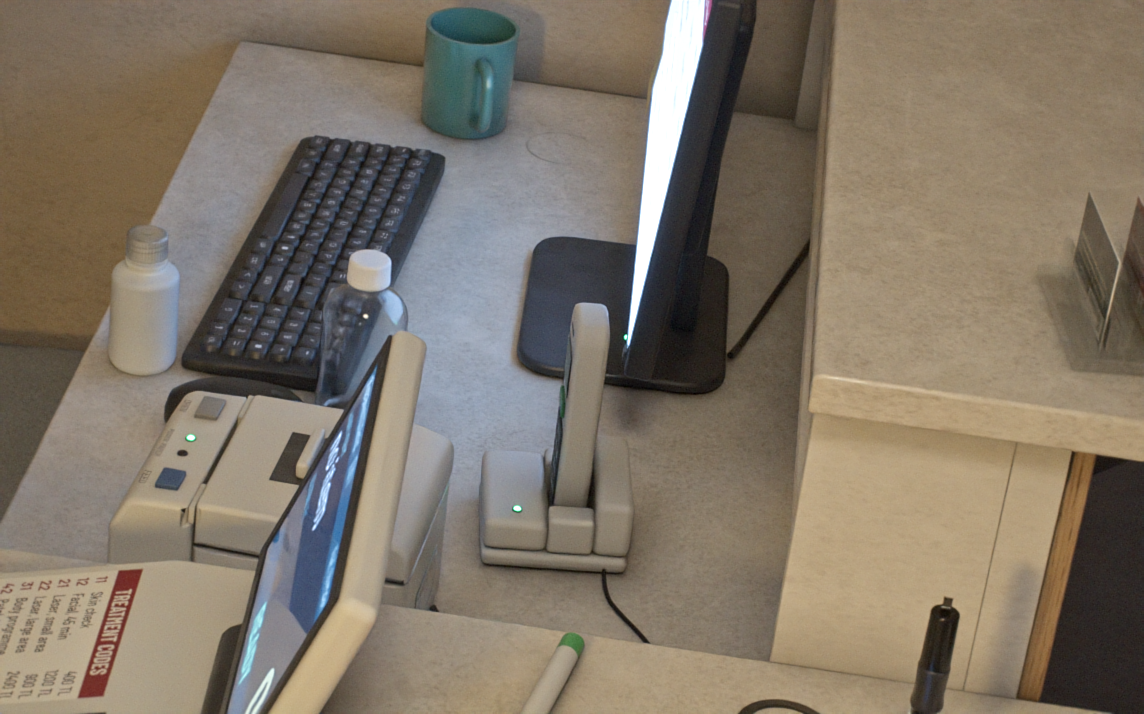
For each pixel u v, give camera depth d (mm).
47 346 2952
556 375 2280
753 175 2628
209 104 2631
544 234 2488
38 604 1622
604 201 2553
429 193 2498
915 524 1664
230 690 1497
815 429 1641
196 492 1869
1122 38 2049
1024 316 1684
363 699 1642
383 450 1451
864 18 2030
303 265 2356
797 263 2483
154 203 2863
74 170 2855
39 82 2813
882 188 1806
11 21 2786
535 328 2324
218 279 2361
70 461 2111
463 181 2556
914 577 1681
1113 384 1628
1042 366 1636
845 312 1665
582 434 2027
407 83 2713
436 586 2000
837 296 1680
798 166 2654
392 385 1505
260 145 2572
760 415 2271
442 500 1950
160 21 2771
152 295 2186
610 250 2451
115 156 2843
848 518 1666
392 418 1478
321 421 1950
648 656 1707
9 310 2937
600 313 2011
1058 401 1605
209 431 1932
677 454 2209
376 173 2507
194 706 1536
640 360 2110
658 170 2190
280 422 1944
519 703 1655
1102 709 3037
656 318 2093
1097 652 3005
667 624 2018
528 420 2227
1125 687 3022
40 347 2804
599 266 2424
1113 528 2933
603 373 2005
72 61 2799
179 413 1952
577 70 2753
